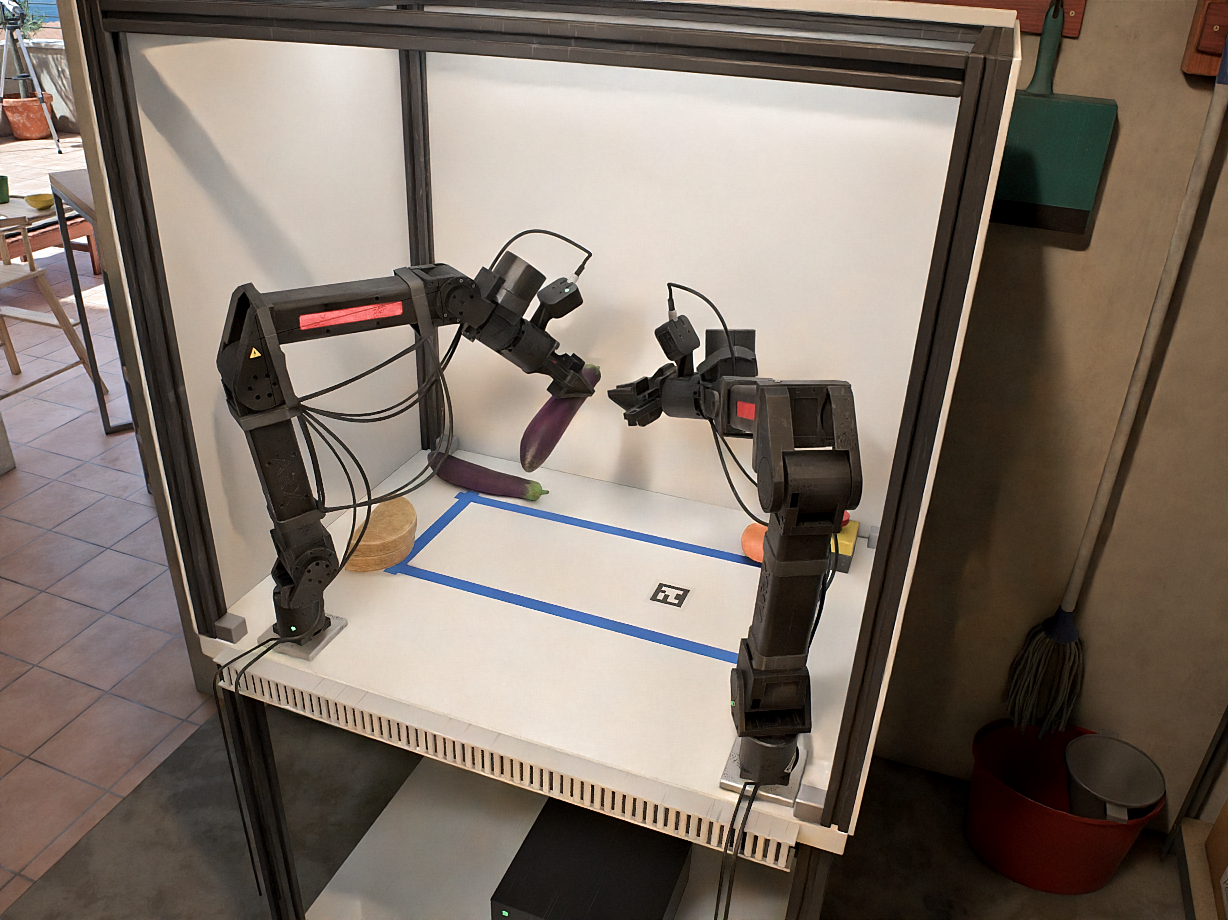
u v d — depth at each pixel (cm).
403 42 81.0
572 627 131.3
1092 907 197.8
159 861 199.1
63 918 185.8
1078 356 178.3
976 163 69.8
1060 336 178.0
